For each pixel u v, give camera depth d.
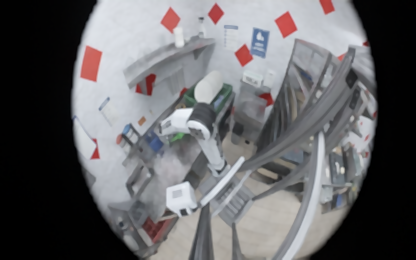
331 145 0.114
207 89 1.039
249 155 1.552
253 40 0.855
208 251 0.072
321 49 0.195
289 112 0.572
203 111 0.297
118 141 0.354
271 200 0.966
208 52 1.223
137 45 0.431
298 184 0.889
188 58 1.061
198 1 0.788
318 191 0.061
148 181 0.450
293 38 0.619
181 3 0.620
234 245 0.183
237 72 1.178
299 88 0.777
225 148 1.642
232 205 0.784
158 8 0.446
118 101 0.384
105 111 0.259
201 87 1.069
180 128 0.323
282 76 0.891
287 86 0.824
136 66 0.479
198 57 1.127
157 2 0.403
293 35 0.603
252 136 1.716
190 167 0.632
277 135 0.682
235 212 0.722
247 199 0.828
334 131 0.104
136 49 0.436
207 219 0.262
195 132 0.288
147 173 0.436
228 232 0.675
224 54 1.127
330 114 0.109
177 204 0.197
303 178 0.522
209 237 0.134
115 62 0.287
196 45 0.754
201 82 1.050
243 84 1.229
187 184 0.272
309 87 0.433
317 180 0.075
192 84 1.303
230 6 0.744
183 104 1.106
